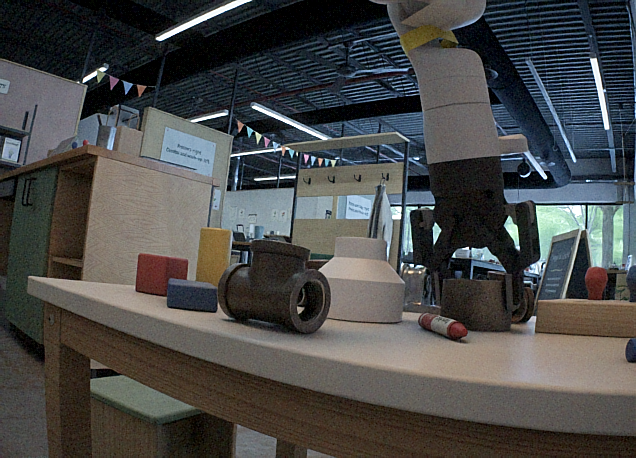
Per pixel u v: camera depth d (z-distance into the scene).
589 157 10.539
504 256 0.423
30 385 1.447
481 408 0.195
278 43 4.967
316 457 1.276
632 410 0.154
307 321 0.336
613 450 0.169
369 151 12.819
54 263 1.810
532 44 5.927
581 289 2.707
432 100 0.433
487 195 0.431
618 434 0.155
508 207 0.421
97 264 1.604
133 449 0.726
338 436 0.256
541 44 5.844
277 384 0.286
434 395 0.209
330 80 8.313
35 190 1.983
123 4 4.604
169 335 0.318
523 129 6.783
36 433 1.046
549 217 28.643
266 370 0.266
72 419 0.462
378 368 0.228
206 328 0.300
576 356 0.260
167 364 0.347
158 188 1.824
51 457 0.460
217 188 6.666
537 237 0.413
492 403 0.192
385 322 0.456
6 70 4.104
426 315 0.413
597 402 0.164
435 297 0.496
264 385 0.291
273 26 4.803
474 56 0.421
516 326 0.488
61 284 0.453
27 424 1.087
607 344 0.316
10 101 4.189
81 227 1.922
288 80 8.515
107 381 0.846
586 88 6.854
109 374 1.881
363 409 0.250
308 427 0.268
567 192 10.835
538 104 7.971
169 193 1.868
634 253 9.344
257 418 0.291
